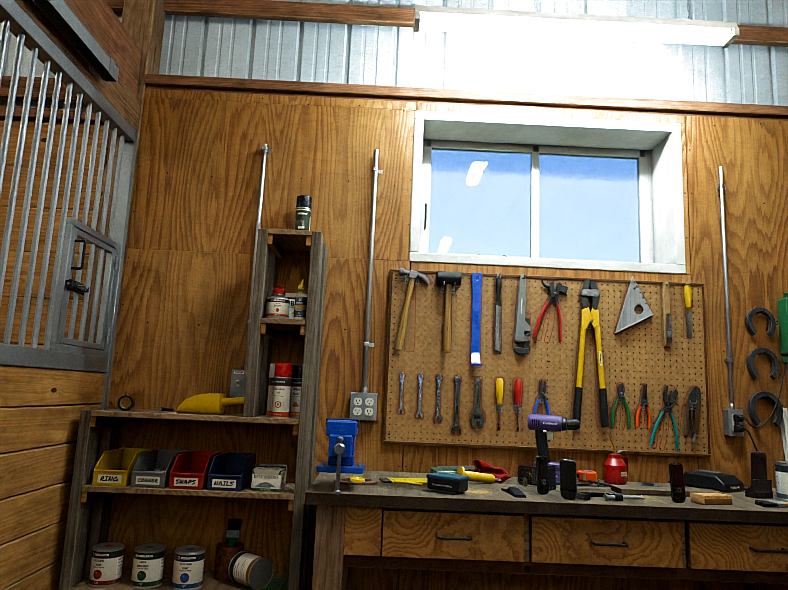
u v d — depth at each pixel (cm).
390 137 272.0
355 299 259.9
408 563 191.4
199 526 243.8
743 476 251.5
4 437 184.7
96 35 233.6
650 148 294.1
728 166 273.2
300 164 269.1
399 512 191.7
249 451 248.9
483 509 189.6
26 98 190.6
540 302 258.9
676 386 254.4
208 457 245.4
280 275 260.9
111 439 241.0
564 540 191.5
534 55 300.5
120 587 216.6
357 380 254.4
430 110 274.5
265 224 264.3
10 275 258.5
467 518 191.9
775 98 299.5
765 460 220.8
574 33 241.7
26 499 197.8
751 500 211.5
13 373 187.6
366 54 297.6
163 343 255.2
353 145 271.0
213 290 259.2
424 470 249.2
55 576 218.1
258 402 231.9
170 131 270.2
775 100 299.4
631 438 250.5
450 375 253.1
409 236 264.9
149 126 270.4
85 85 221.6
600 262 264.4
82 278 258.9
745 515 191.0
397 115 273.7
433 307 257.5
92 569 217.3
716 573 192.9
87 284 221.5
